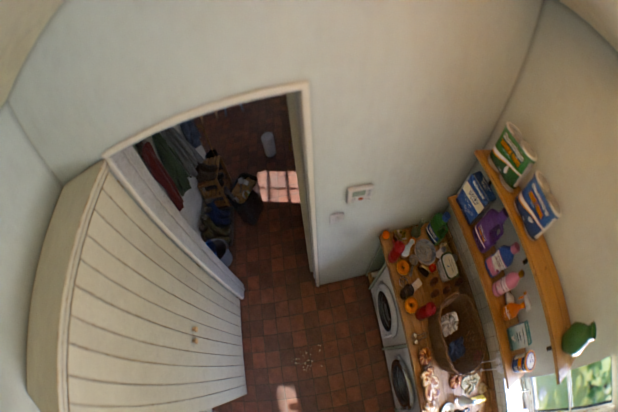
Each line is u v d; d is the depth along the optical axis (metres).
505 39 0.483
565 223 0.481
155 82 0.488
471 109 0.790
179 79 0.515
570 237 0.450
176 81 0.516
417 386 1.060
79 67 0.297
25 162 0.270
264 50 0.529
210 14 0.402
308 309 2.226
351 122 0.796
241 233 2.711
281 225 2.747
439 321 1.068
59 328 0.250
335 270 2.063
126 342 0.574
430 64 0.618
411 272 1.401
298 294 2.311
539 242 0.616
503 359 0.698
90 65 0.321
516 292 0.824
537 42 0.411
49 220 0.456
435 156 1.026
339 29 0.514
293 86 0.628
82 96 0.372
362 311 2.185
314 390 1.801
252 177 2.549
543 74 0.451
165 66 0.465
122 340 0.554
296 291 2.329
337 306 2.229
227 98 0.611
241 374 1.755
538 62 0.455
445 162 1.079
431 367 1.062
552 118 0.476
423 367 1.116
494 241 0.908
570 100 0.340
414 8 0.459
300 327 2.132
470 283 1.280
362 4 0.456
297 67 0.593
